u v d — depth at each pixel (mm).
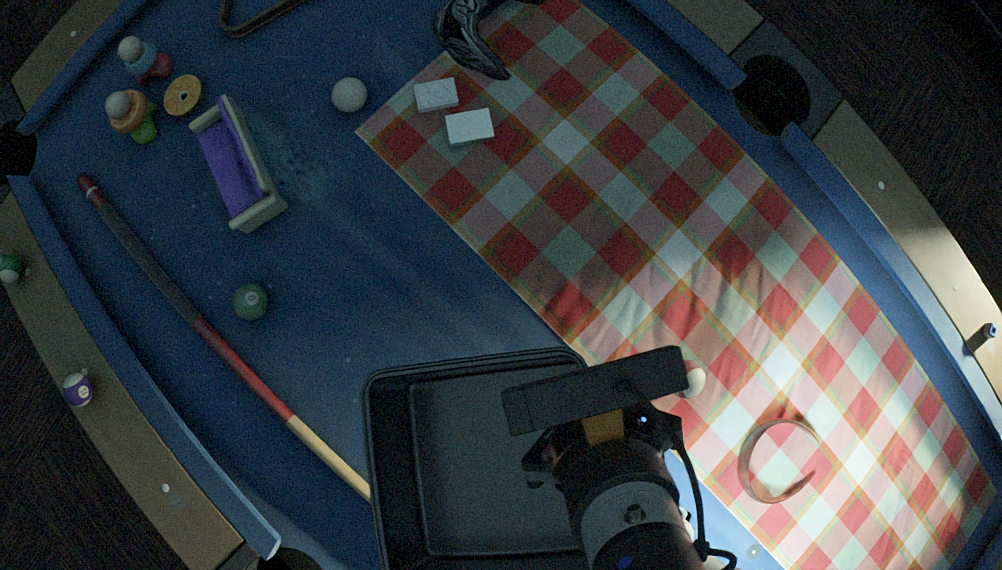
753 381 848
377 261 880
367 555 833
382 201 890
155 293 883
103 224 899
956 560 796
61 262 850
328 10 931
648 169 886
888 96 1687
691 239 873
